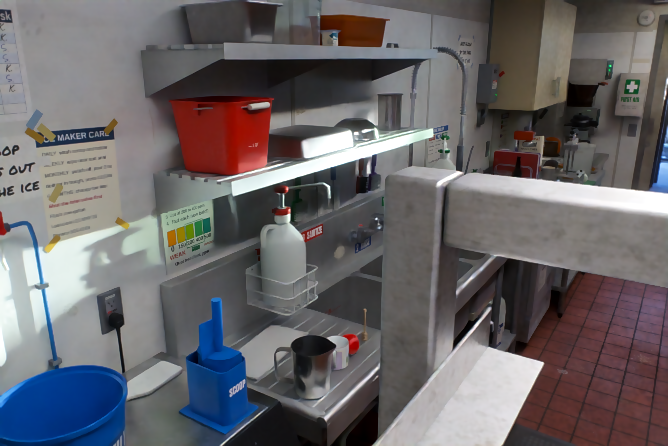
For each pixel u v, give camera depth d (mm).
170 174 1428
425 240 205
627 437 2668
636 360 3345
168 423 1239
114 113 1353
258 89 1785
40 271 1239
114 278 1430
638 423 2769
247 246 1866
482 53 3558
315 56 1517
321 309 2119
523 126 4748
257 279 1854
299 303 1801
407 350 222
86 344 1391
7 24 1111
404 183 204
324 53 1551
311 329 1820
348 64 2219
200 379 1223
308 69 1712
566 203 174
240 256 1770
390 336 225
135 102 1398
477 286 2245
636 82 4813
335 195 2297
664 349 3471
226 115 1325
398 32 2537
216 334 1226
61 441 876
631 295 4259
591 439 2654
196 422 1243
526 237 184
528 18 3487
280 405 1317
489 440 213
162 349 1612
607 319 3870
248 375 1543
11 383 1241
